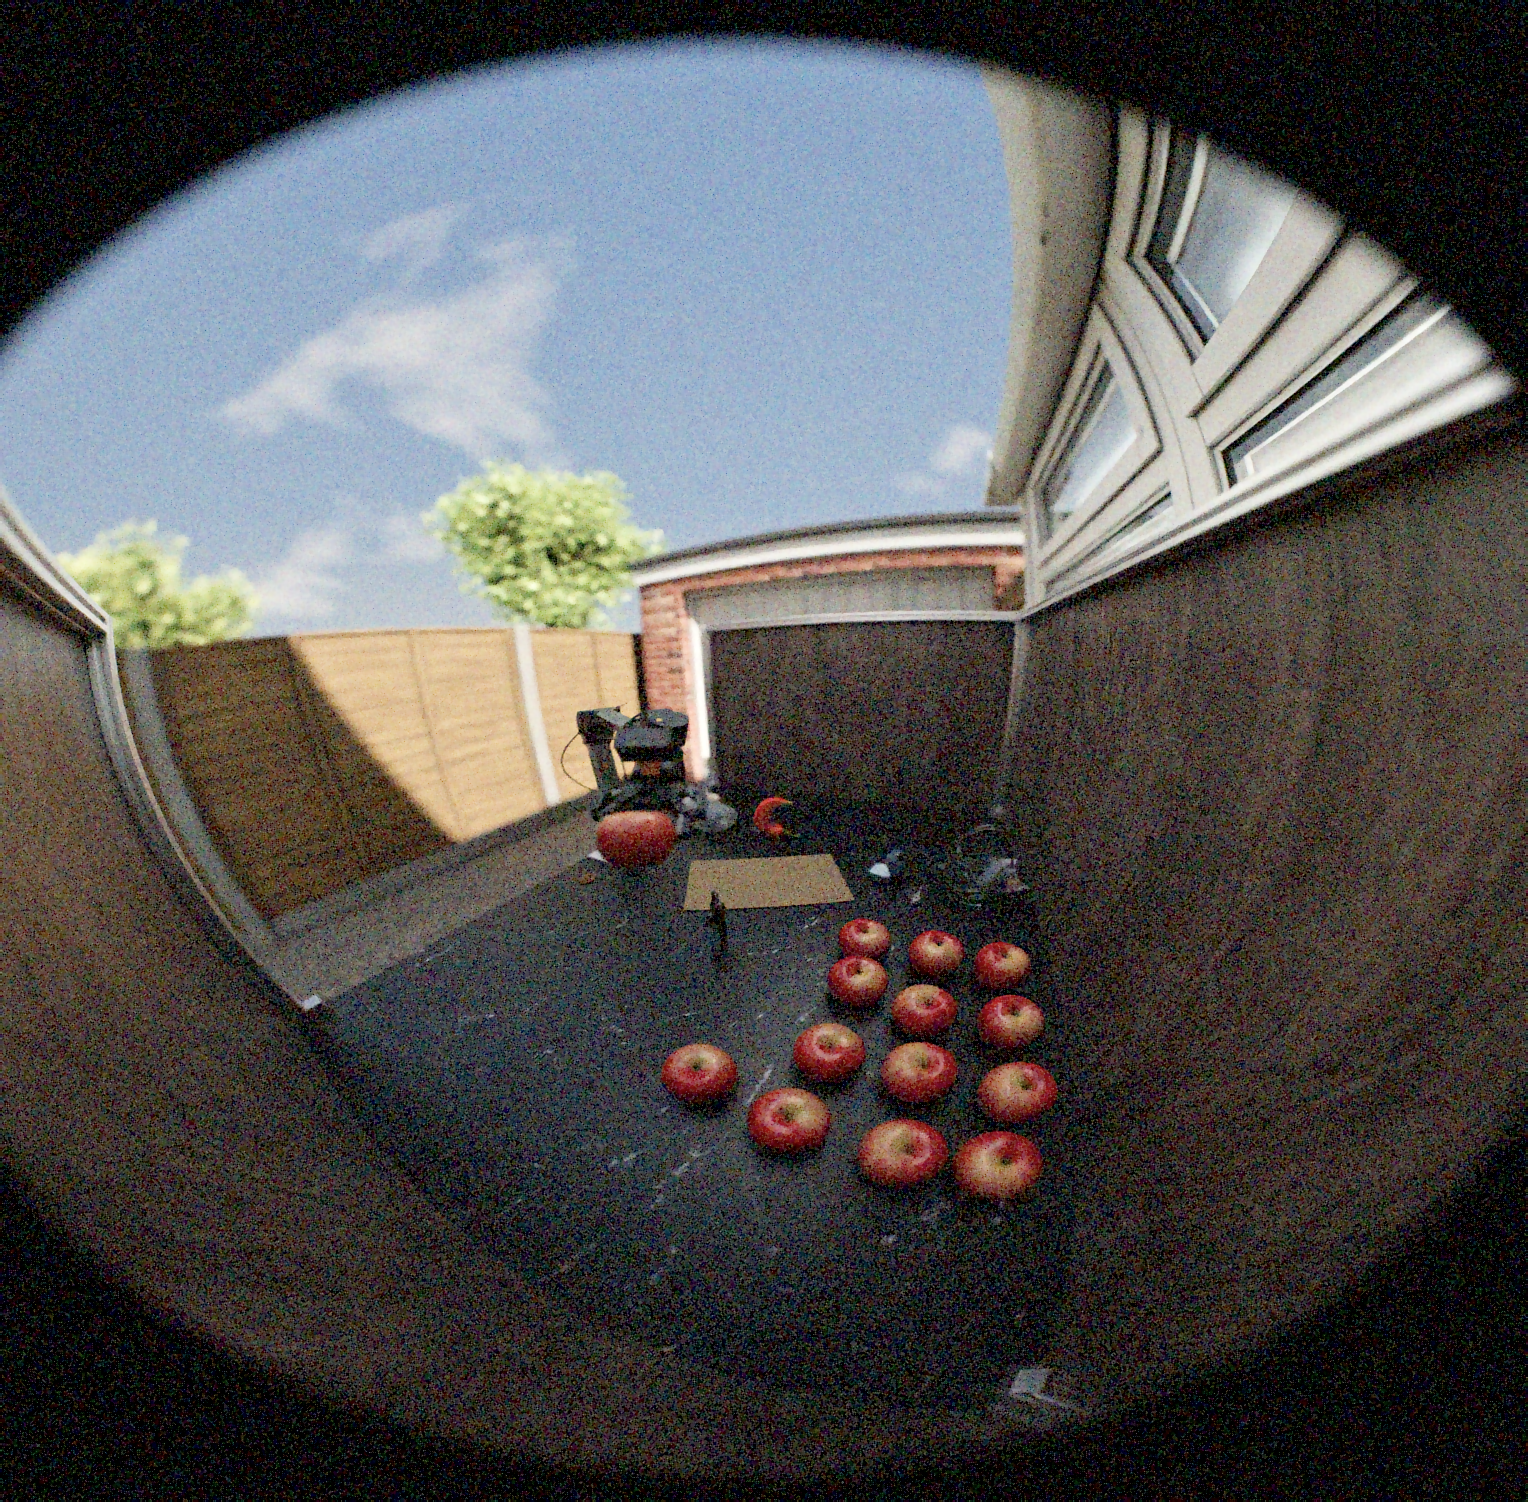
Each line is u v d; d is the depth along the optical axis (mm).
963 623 941
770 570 2364
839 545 2096
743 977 519
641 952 578
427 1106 249
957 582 2006
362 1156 134
